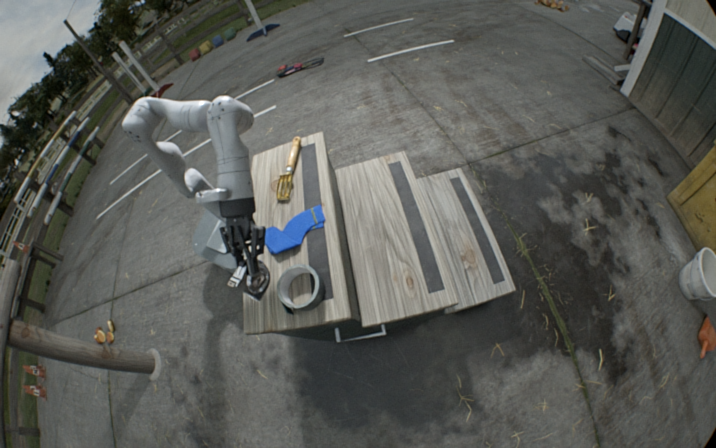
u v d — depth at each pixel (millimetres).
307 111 1918
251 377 1016
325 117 1813
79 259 2026
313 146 767
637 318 643
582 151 1142
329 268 554
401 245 752
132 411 992
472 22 2293
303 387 952
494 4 2616
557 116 1317
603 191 988
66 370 1264
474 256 867
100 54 38272
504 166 1239
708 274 420
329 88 2028
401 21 2611
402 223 787
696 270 455
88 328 1439
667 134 921
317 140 779
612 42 1703
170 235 1643
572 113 1298
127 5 29285
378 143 1539
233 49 3860
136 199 2101
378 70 2011
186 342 1178
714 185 394
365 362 955
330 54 2438
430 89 1712
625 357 593
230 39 4498
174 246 1572
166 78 4791
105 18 29267
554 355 744
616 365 598
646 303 648
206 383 1035
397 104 1697
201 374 1065
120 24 32626
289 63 2587
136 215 1951
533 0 2660
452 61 1869
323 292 520
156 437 890
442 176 1071
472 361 847
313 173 708
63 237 2604
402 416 807
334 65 2257
